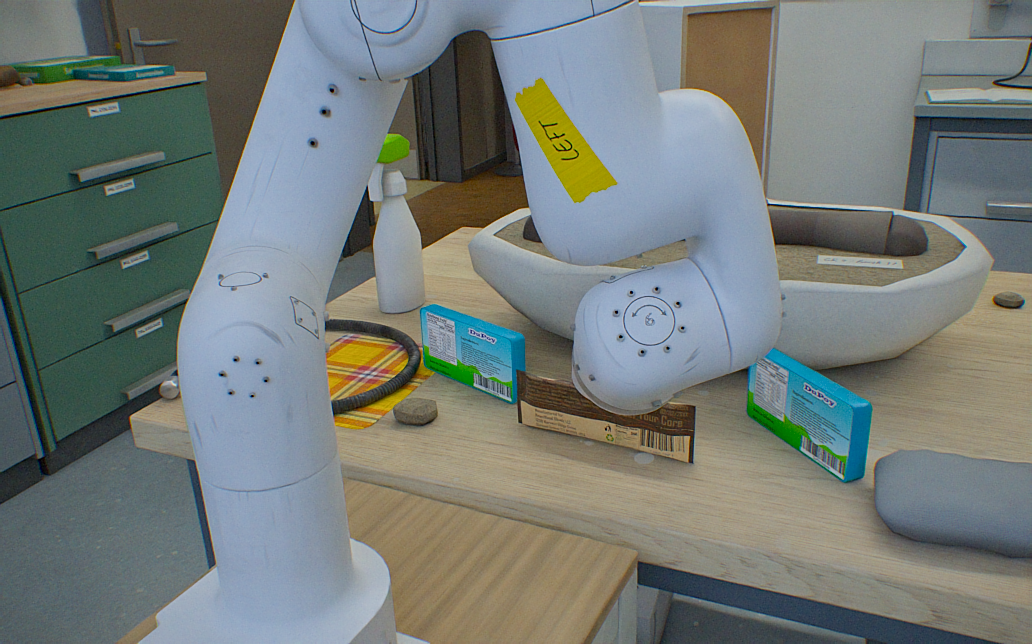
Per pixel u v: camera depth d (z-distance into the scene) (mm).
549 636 624
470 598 665
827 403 799
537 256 1015
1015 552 683
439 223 4727
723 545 726
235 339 458
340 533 535
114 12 2919
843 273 933
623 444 863
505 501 802
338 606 541
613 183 463
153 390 2745
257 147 559
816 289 899
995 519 681
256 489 490
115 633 1838
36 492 2363
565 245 488
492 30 451
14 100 2226
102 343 2505
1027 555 682
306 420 489
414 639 620
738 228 486
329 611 536
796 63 3121
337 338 1159
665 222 479
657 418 832
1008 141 2352
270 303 472
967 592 657
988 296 1212
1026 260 2437
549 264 995
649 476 821
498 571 694
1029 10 2783
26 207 2240
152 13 3047
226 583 526
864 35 3004
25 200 2235
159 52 3095
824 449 814
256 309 465
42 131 2255
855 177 3178
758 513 759
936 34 2918
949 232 1051
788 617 779
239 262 514
